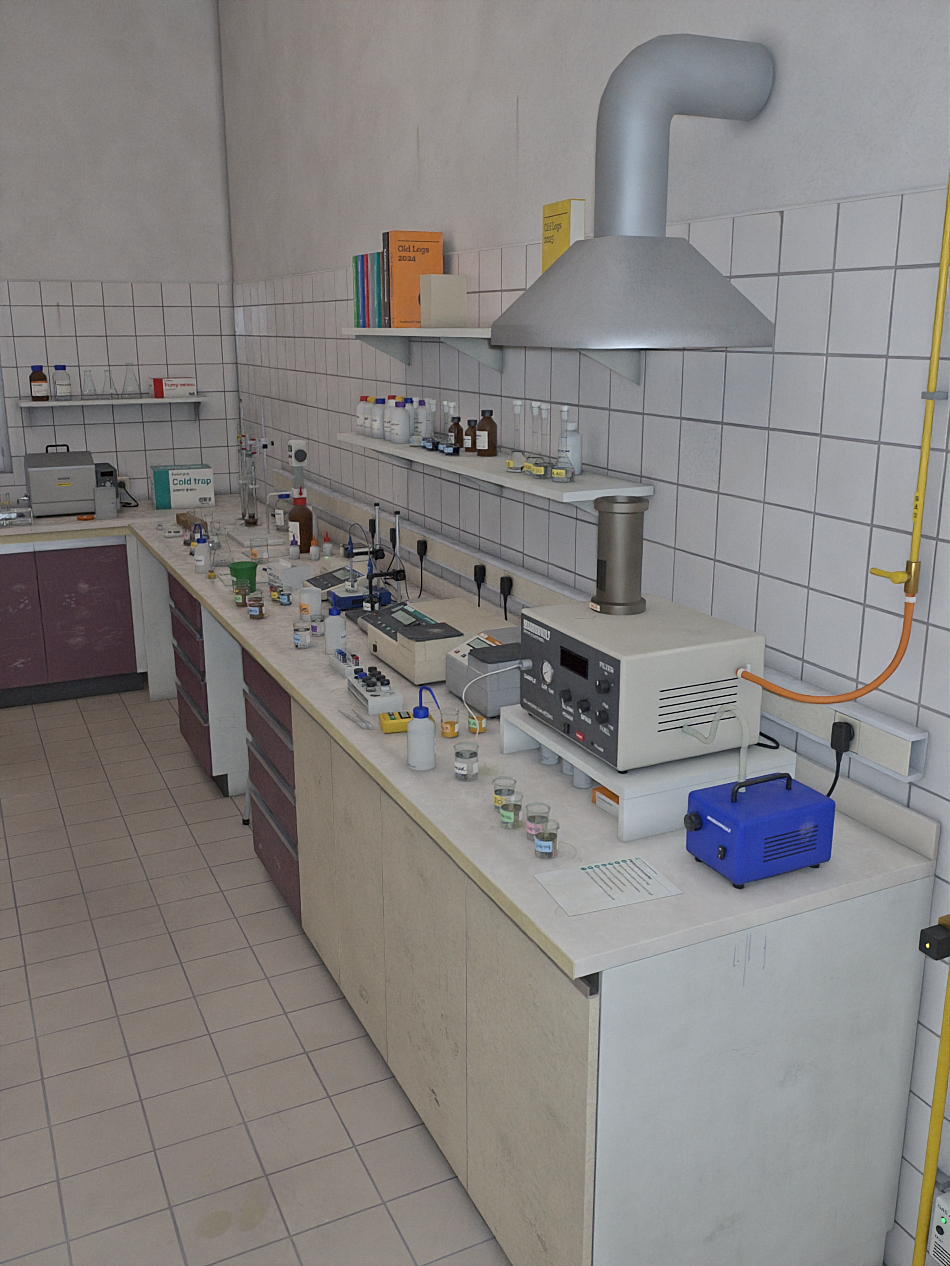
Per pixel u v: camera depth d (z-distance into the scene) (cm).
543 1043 185.4
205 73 568.3
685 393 247.5
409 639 289.4
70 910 355.7
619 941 170.6
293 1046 288.5
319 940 309.6
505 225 315.6
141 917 351.4
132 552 547.3
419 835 227.6
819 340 208.4
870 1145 207.8
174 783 454.0
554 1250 190.9
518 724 236.7
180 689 467.0
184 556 454.6
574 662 215.2
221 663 426.8
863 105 193.5
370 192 405.2
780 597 226.7
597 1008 169.8
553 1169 187.5
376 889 257.6
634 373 261.8
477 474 291.5
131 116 558.0
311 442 501.9
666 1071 179.3
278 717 322.6
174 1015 301.6
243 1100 268.4
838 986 193.0
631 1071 175.9
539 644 227.8
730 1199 193.8
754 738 218.1
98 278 569.0
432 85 348.1
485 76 316.2
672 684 205.9
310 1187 241.3
